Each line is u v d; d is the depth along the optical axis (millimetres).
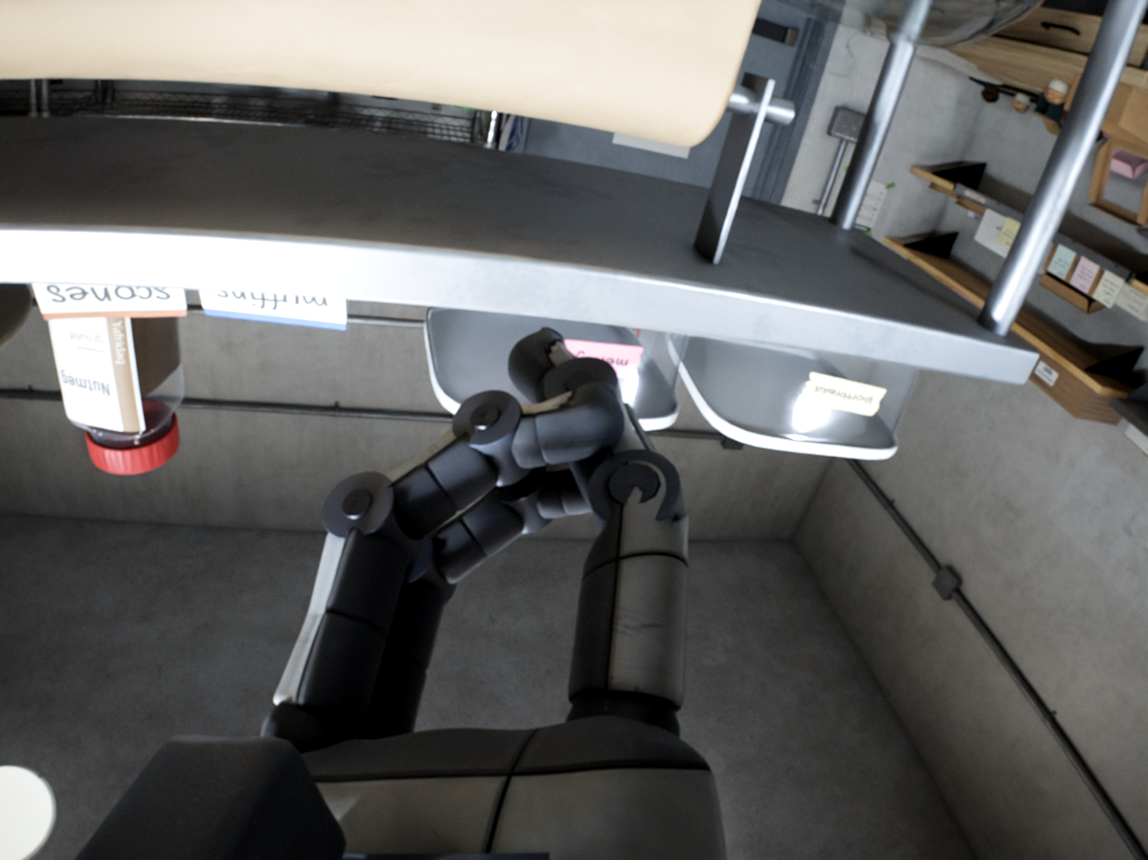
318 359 2468
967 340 399
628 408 168
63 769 1731
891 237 2680
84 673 2035
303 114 1795
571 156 2331
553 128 2255
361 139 474
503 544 168
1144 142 1322
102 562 2456
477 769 99
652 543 135
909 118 2365
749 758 2450
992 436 2392
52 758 1745
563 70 273
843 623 3195
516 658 2636
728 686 2738
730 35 272
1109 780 1728
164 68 243
